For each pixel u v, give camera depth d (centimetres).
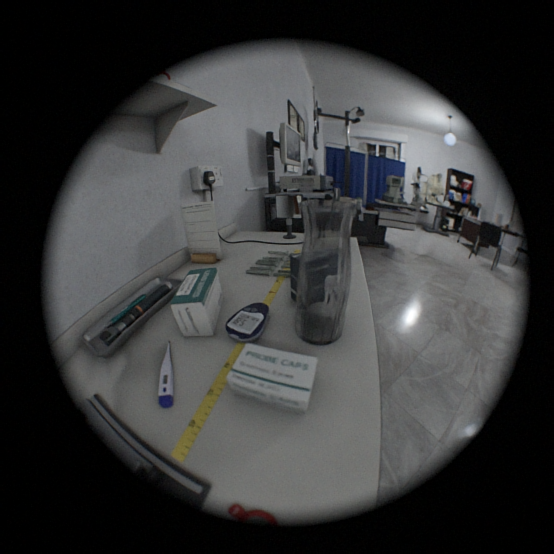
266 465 13.2
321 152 431.1
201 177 53.7
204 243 55.7
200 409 18.5
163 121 32.1
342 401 19.5
